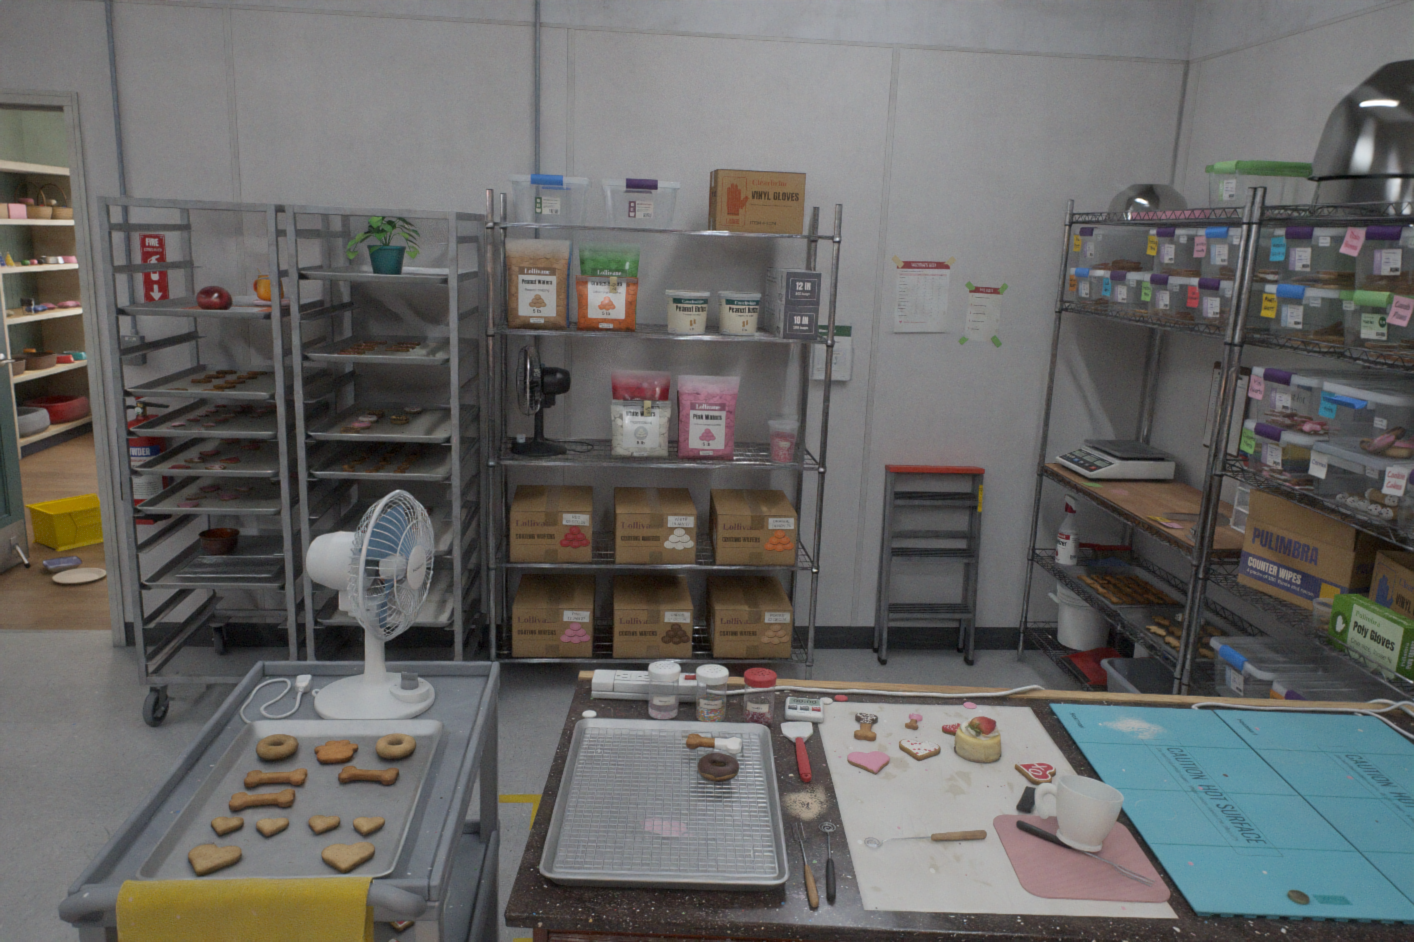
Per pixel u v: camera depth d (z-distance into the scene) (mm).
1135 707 1969
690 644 3948
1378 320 2425
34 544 5455
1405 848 1532
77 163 3808
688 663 4284
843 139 4031
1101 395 4351
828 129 4018
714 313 4138
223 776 1639
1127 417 4382
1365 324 2468
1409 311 2313
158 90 3787
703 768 1620
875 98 4007
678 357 4165
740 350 4180
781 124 3999
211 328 3988
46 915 2603
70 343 8277
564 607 3881
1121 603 3773
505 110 3903
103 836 2940
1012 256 4189
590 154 3964
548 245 3658
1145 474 3951
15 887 2705
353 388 4008
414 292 4022
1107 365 4324
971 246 4166
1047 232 4179
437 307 4042
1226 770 1742
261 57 3791
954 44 3987
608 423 4200
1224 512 3554
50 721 3585
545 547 3819
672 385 4188
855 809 1591
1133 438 4406
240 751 1715
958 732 1775
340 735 1792
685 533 3847
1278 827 1575
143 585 3495
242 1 3745
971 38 3988
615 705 1908
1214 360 3860
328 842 1485
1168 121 4122
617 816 1544
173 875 1398
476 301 4049
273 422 3663
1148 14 4024
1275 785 1700
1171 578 4126
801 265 4125
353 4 3778
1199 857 1488
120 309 3294
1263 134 3594
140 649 3511
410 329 4052
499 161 3941
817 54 3953
